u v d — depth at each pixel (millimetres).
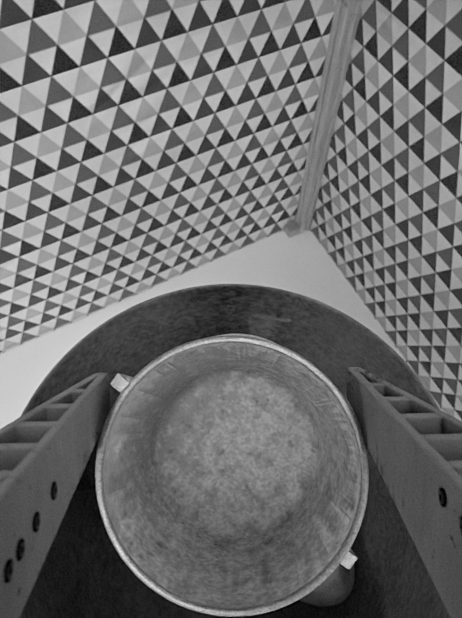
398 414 127
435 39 444
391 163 574
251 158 652
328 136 658
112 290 743
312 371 151
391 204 607
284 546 171
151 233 678
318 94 614
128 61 458
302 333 410
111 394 434
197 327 421
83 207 580
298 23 513
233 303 393
